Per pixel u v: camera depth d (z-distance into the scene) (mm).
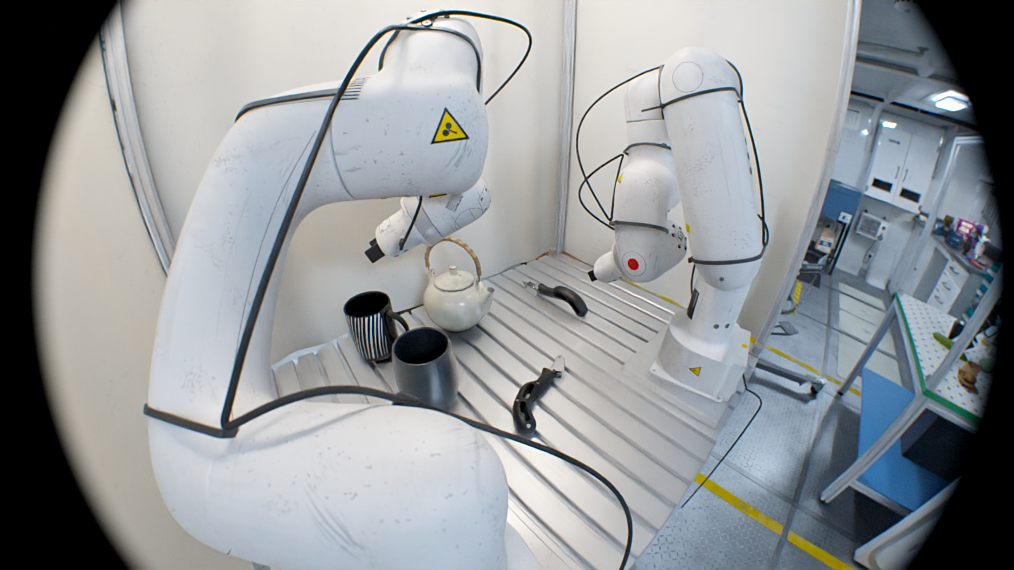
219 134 344
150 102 254
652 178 390
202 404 101
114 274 202
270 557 81
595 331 634
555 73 708
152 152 281
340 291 577
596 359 565
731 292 401
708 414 427
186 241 116
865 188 2381
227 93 327
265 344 155
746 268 301
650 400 482
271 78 359
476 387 507
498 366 552
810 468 1089
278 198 160
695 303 451
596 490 355
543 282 798
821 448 1165
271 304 166
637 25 555
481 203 416
